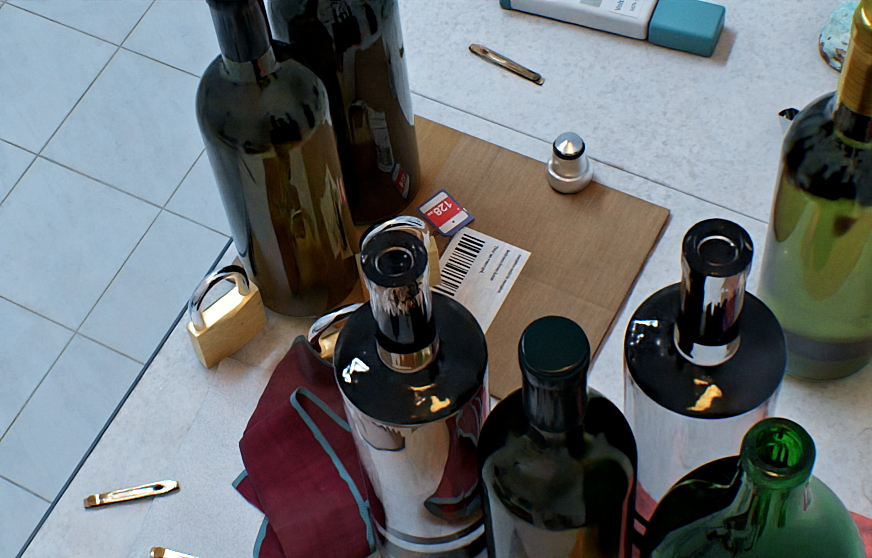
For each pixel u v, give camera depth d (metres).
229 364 1.068
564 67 1.162
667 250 1.069
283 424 1.001
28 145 2.320
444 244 1.090
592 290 1.056
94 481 1.037
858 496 0.961
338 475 0.996
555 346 0.709
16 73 2.396
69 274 2.190
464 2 1.207
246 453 1.011
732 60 1.144
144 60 2.375
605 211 1.086
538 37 1.180
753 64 1.140
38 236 2.231
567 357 0.705
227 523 1.008
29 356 2.129
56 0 2.464
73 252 2.209
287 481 1.002
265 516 1.005
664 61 1.152
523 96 1.153
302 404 1.008
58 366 2.115
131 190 2.251
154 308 2.142
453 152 1.130
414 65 1.182
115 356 2.111
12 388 2.107
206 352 1.055
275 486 1.001
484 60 1.175
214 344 1.053
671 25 1.141
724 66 1.142
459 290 1.070
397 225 1.014
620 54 1.161
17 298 2.181
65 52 2.405
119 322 2.138
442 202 1.106
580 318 1.046
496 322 1.053
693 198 1.088
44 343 2.137
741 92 1.128
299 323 1.079
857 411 0.990
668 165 1.105
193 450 1.038
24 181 2.286
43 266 2.203
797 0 1.164
